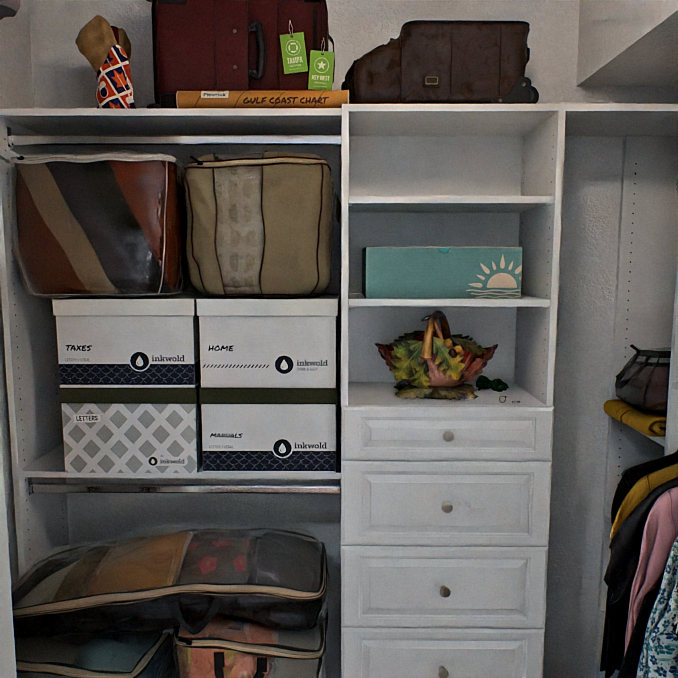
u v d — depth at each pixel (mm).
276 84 1863
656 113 1746
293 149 2086
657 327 2126
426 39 1727
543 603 1868
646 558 1585
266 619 1697
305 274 1800
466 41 1738
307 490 1961
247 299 1822
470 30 1731
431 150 2073
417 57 1739
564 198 2097
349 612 1876
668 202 2076
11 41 1935
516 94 1743
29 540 1973
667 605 1465
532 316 1952
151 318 1832
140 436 1878
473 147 2071
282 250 1781
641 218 2083
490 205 1830
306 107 1784
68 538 2252
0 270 1833
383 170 2082
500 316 2137
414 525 1843
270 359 1848
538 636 1880
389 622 1879
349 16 2034
